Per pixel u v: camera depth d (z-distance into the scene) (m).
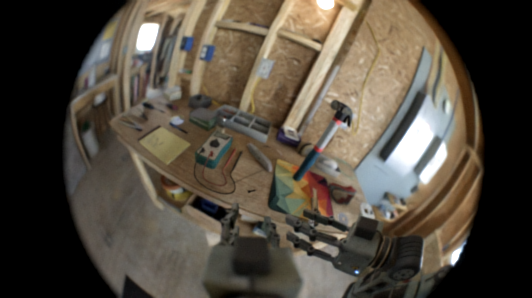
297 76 0.692
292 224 0.225
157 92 2.180
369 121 0.681
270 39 0.523
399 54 0.372
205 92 0.806
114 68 0.525
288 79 0.711
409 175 0.828
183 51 0.588
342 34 0.437
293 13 0.454
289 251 0.116
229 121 0.580
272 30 0.490
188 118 0.541
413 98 0.482
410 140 0.562
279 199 0.412
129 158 0.902
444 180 0.762
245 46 0.612
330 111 0.700
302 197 0.456
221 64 0.686
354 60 0.503
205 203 0.811
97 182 0.417
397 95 0.533
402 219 1.357
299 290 0.072
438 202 0.809
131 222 0.538
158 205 0.758
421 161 0.706
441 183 0.808
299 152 0.673
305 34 0.532
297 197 0.447
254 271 0.080
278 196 0.420
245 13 0.471
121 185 0.664
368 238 0.140
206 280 0.062
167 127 0.436
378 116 0.648
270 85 0.746
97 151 0.555
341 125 0.685
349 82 0.583
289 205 0.408
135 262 0.322
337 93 0.633
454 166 0.560
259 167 0.492
